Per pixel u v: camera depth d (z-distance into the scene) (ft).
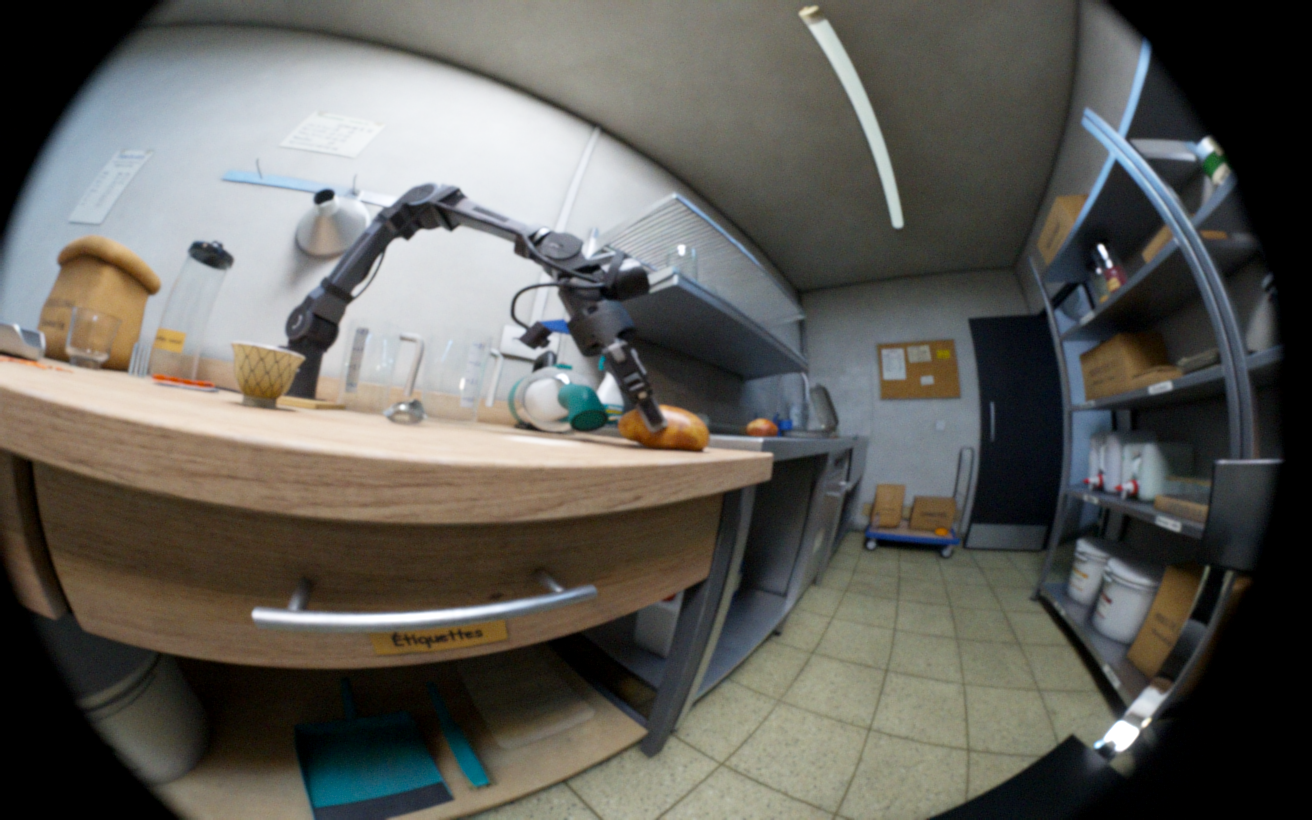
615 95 2.487
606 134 3.326
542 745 0.727
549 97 2.454
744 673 1.876
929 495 4.867
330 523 0.307
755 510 3.431
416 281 1.962
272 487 0.195
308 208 1.090
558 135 2.751
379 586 0.342
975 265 3.825
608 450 0.906
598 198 3.255
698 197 4.919
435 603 0.410
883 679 1.166
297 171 0.859
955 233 3.279
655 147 3.691
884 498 5.091
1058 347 1.339
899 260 5.213
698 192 4.886
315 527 0.284
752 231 5.974
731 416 5.038
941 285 4.920
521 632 0.524
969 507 3.869
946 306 4.874
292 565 0.229
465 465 0.416
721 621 1.309
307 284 1.277
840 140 2.520
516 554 0.555
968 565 2.639
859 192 3.577
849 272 6.640
